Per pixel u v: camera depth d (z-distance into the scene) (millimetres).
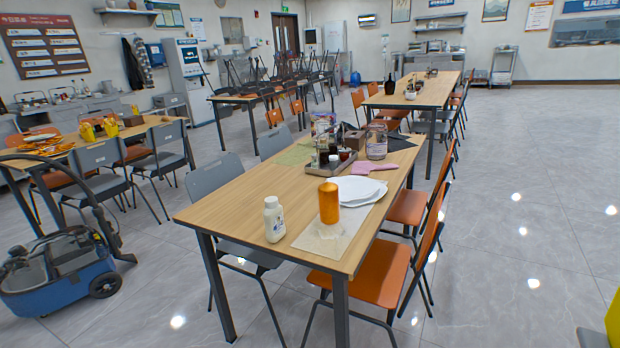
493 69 7290
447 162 1280
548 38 6580
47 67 3758
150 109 4880
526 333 1362
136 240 2284
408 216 1533
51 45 3764
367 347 1356
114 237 1874
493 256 1837
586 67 6467
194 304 1662
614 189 2453
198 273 1893
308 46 9056
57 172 2553
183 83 5209
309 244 903
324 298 1146
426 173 2844
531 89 6528
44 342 1507
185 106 5293
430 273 1746
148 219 2564
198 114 5531
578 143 3436
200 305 1653
